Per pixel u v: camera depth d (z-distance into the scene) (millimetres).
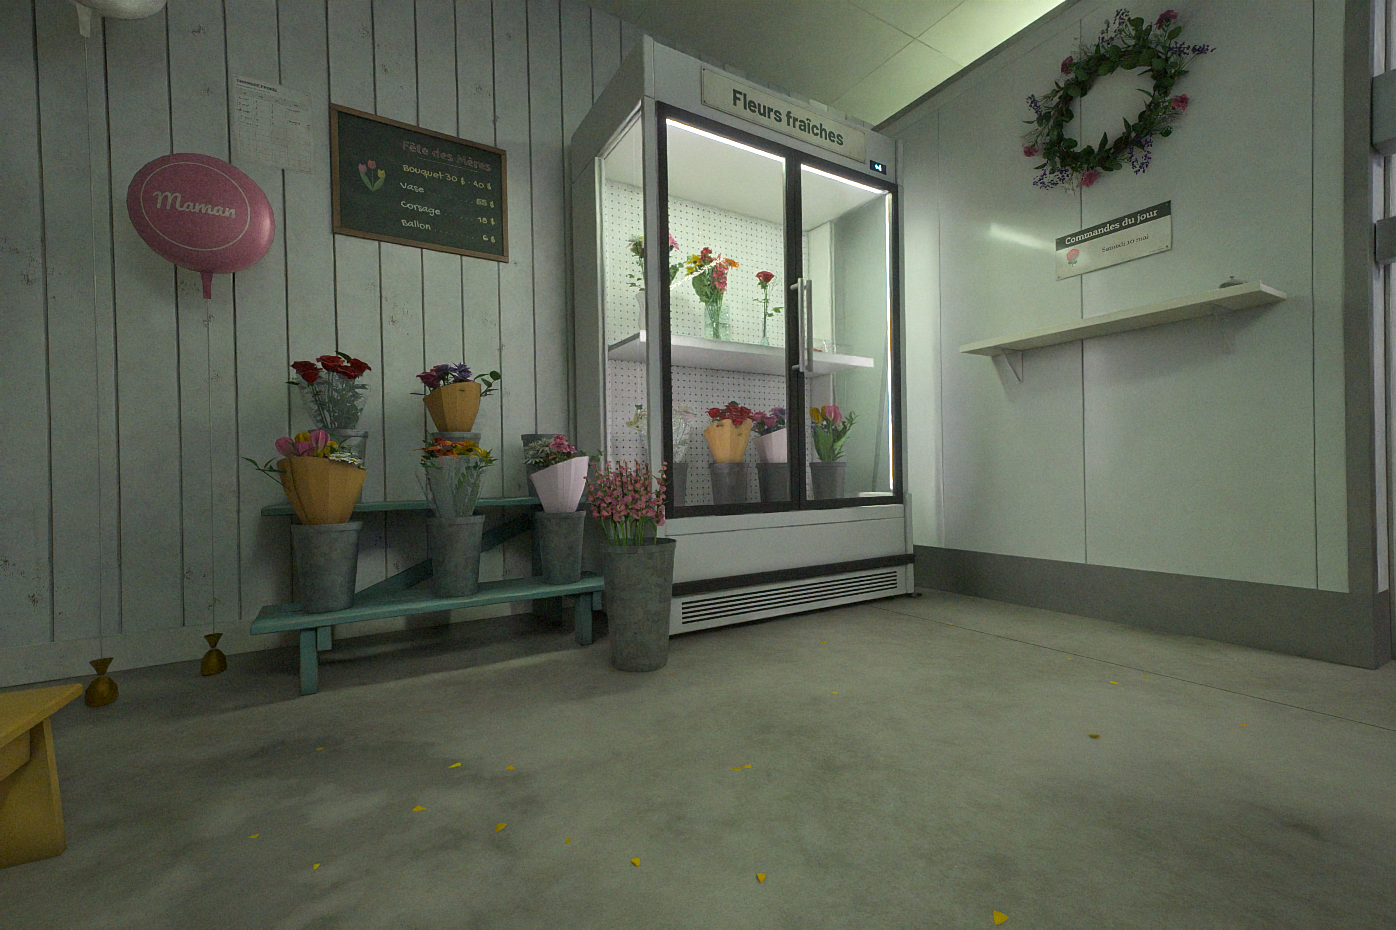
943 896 783
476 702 1479
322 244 2087
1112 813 966
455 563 1787
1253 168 1816
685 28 2750
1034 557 2379
